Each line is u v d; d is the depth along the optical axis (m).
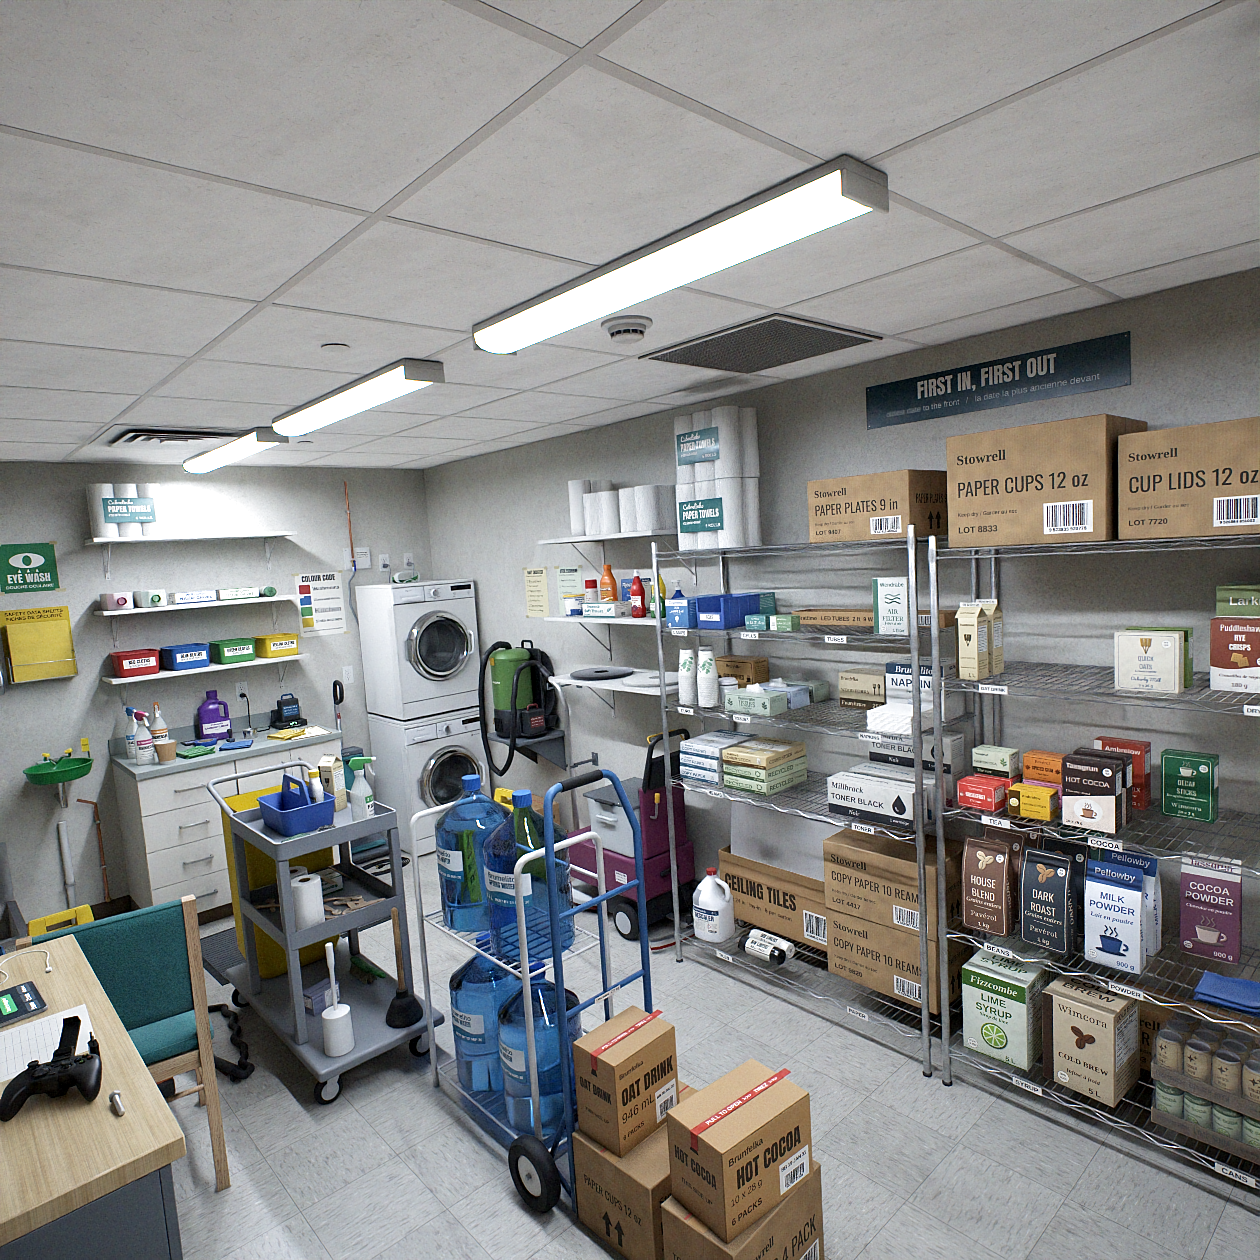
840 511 2.817
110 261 1.663
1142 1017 2.514
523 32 1.020
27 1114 1.418
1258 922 2.412
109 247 1.593
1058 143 1.417
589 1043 2.214
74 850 4.410
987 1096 2.657
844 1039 3.007
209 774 4.288
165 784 4.151
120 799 4.446
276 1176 2.511
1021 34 1.095
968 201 1.645
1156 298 2.419
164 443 3.776
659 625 3.489
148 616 4.610
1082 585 2.660
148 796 4.101
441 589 5.171
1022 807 2.476
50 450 3.916
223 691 4.888
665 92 1.176
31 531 4.239
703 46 1.075
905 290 2.226
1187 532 2.089
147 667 4.393
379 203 1.477
